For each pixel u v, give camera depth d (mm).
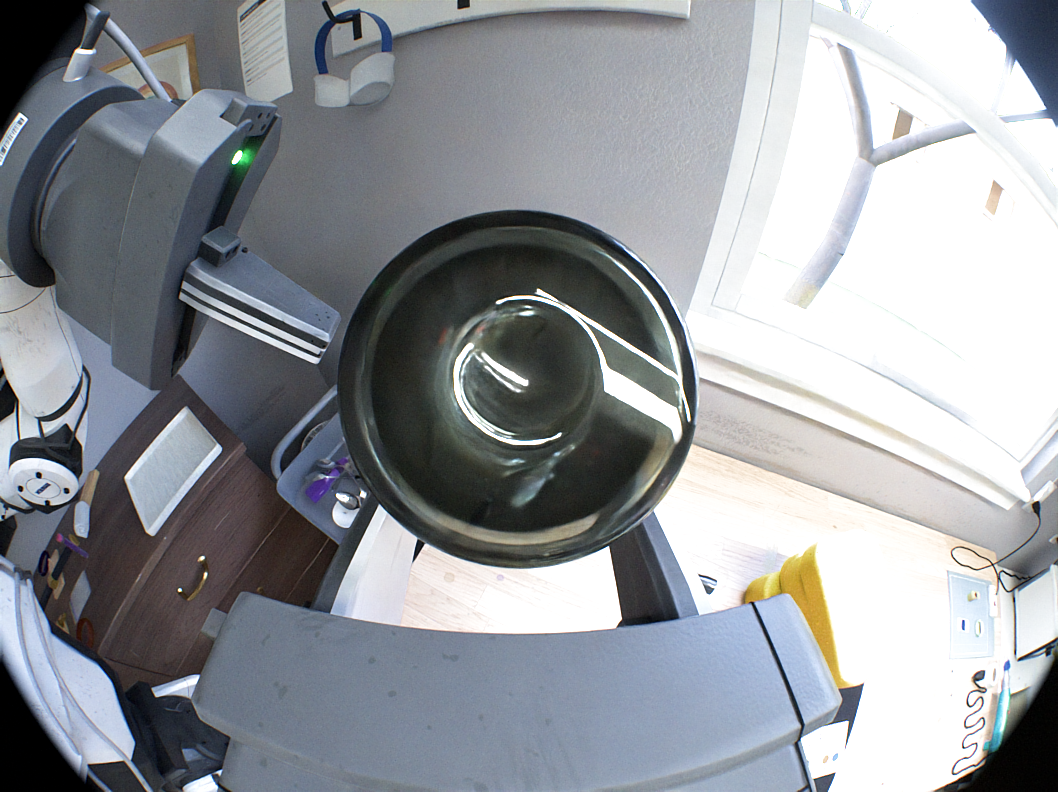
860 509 492
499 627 409
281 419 1093
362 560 62
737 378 481
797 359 435
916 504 428
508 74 328
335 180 553
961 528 370
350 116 439
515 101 353
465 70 338
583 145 367
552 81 319
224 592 516
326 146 500
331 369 1142
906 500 440
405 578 85
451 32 298
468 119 392
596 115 332
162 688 186
